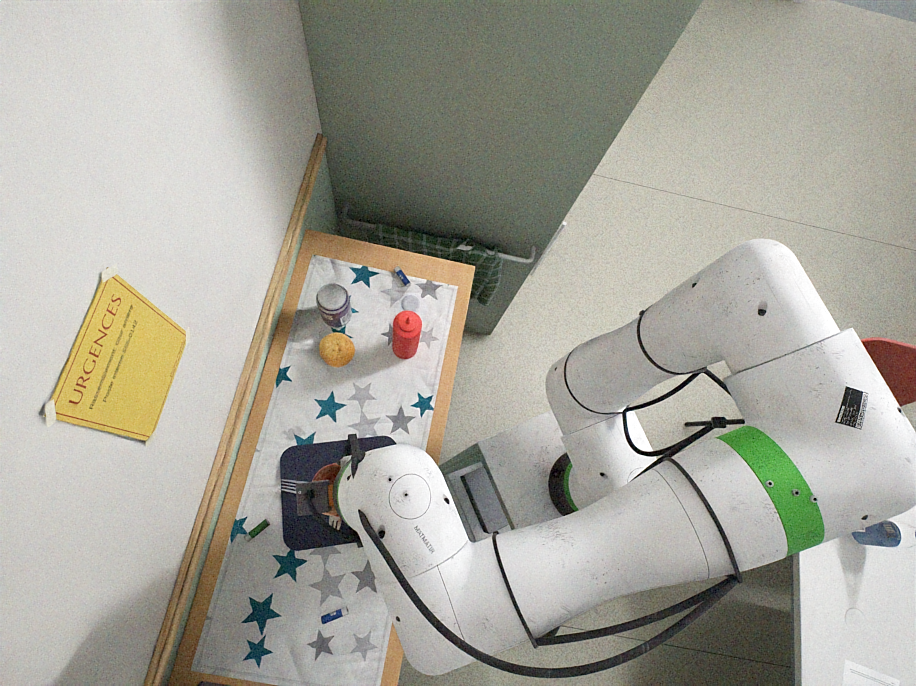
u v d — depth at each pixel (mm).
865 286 2490
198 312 713
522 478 1052
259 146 804
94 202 457
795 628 1299
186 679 901
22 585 469
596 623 1922
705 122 2659
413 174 1215
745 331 506
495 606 478
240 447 1019
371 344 1108
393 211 1388
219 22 606
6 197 366
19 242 385
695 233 2460
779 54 2858
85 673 614
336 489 623
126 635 701
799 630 1286
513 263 1543
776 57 2849
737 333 513
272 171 884
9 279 383
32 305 411
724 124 2670
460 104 979
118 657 691
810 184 2626
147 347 591
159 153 541
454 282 1172
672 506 474
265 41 745
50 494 482
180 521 805
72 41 395
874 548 1362
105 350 513
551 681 1850
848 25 2988
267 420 1038
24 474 442
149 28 482
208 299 736
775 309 490
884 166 2719
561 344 2220
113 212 486
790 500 450
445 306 1152
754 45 2854
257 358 958
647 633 1934
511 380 2148
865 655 1283
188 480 803
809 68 2855
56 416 461
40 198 396
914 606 1332
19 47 351
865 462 446
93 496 553
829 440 458
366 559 988
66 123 406
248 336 940
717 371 2271
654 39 782
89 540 563
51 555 502
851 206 2618
